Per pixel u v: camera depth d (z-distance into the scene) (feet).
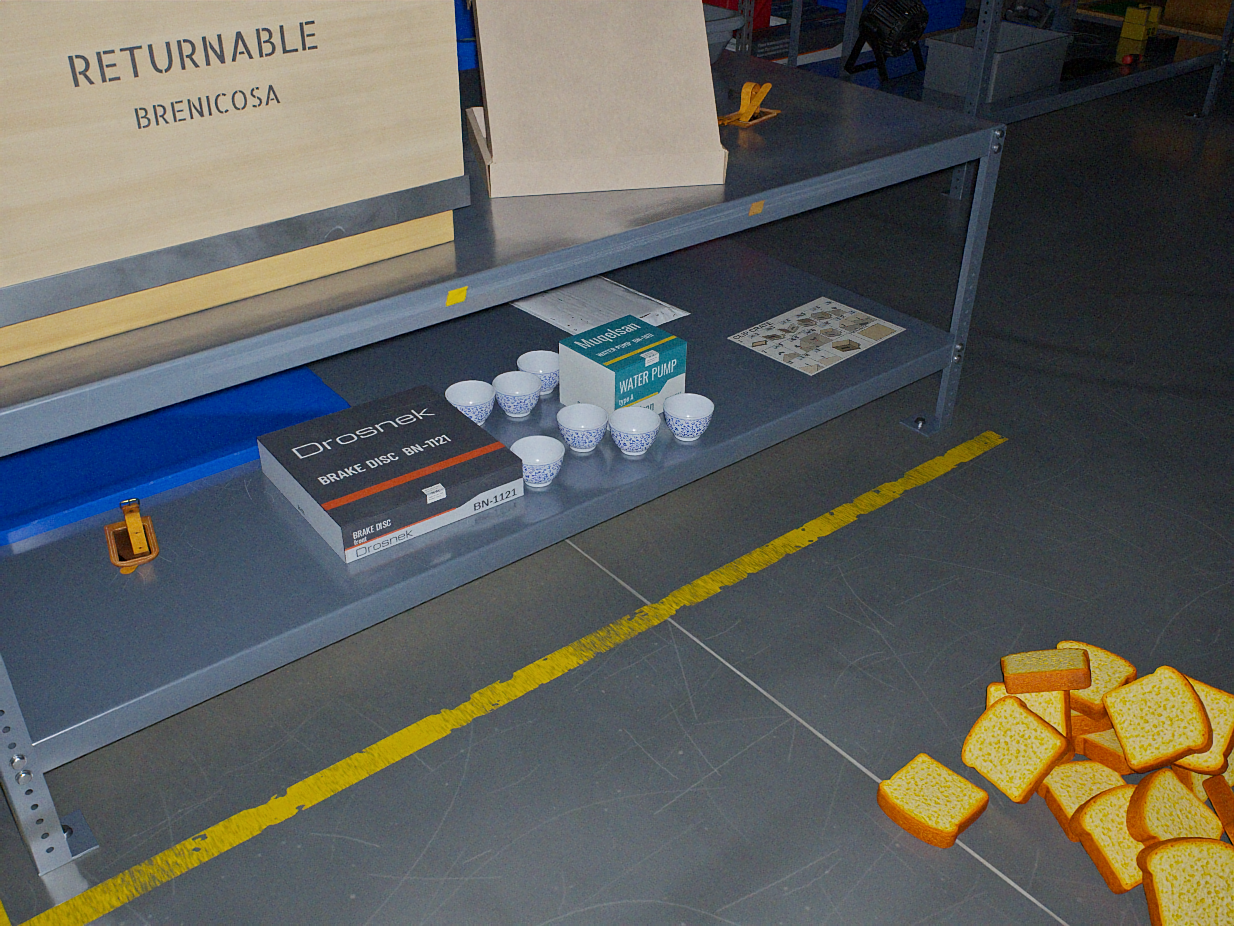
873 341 7.484
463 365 7.158
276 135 4.323
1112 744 5.156
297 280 4.754
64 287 4.034
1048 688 5.085
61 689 4.727
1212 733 4.844
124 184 4.037
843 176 6.083
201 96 4.084
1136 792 4.814
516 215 5.461
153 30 3.890
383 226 4.766
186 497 5.910
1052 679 5.072
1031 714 5.124
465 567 5.545
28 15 3.632
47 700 4.673
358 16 4.338
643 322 6.781
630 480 6.080
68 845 4.856
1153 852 4.540
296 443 5.953
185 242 4.266
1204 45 14.022
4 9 3.582
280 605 5.192
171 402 4.237
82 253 4.041
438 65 4.641
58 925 4.549
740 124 6.709
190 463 6.048
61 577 5.347
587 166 5.673
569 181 5.695
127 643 4.967
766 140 6.494
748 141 6.475
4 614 5.121
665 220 5.426
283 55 4.214
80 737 4.594
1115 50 13.747
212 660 4.882
